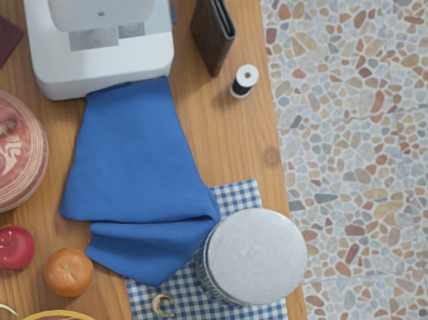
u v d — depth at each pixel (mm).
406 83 1573
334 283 1526
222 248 657
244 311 773
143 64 730
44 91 764
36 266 779
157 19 738
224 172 790
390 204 1544
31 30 734
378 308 1520
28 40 807
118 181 766
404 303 1521
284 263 655
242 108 798
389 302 1522
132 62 730
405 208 1543
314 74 1576
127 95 769
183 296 775
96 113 779
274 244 657
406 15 1588
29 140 689
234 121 797
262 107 798
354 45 1582
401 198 1546
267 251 657
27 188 703
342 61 1579
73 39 732
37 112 798
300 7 1592
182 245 739
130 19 622
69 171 791
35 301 775
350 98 1570
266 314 772
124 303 775
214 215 736
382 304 1521
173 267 757
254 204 785
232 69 803
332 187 1549
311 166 1554
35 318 703
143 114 773
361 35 1584
